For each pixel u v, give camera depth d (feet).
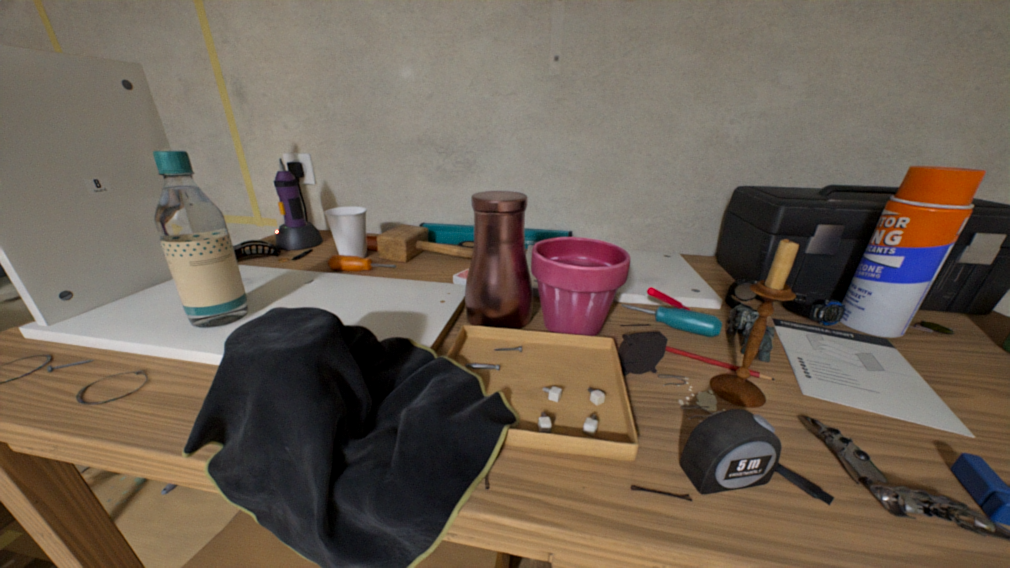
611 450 1.124
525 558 3.143
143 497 3.602
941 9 2.188
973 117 2.363
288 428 1.035
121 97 1.909
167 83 3.270
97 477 3.796
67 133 1.718
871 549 0.906
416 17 2.704
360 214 2.626
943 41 2.243
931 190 1.582
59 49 3.321
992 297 2.001
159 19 3.051
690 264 2.758
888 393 1.430
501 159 3.012
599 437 1.204
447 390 1.284
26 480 1.704
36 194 1.636
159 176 2.116
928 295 2.056
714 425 1.015
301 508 1.066
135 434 1.207
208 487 1.470
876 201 2.047
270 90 3.126
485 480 1.062
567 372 1.517
